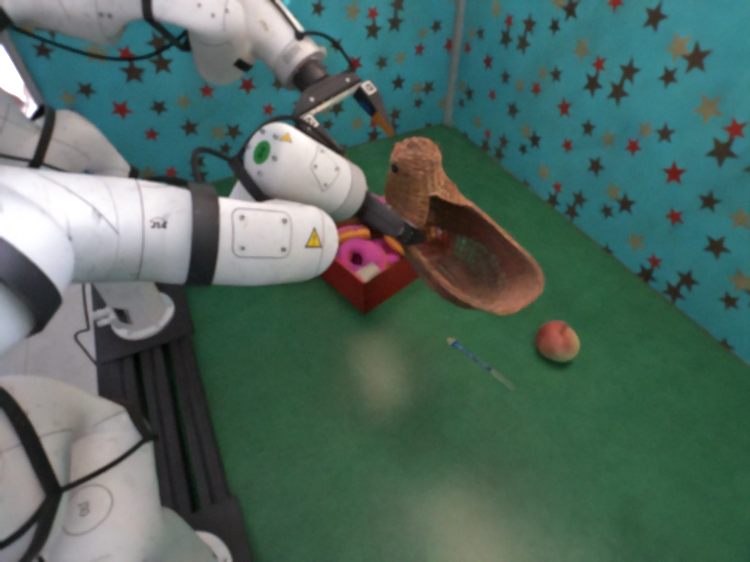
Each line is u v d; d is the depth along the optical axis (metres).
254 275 0.401
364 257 1.036
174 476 0.769
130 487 0.452
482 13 1.320
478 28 1.355
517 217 1.281
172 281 0.390
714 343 0.981
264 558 0.714
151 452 0.507
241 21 0.593
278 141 0.460
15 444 0.373
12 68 3.899
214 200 0.377
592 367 0.943
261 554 0.718
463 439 0.841
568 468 0.803
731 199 0.868
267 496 0.777
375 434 0.849
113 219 0.336
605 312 1.043
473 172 1.437
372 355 0.970
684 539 0.726
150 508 0.456
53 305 0.262
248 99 1.301
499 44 1.296
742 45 0.776
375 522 0.747
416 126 1.614
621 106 1.013
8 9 0.542
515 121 1.336
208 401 0.901
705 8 0.808
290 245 0.415
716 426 0.853
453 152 1.519
